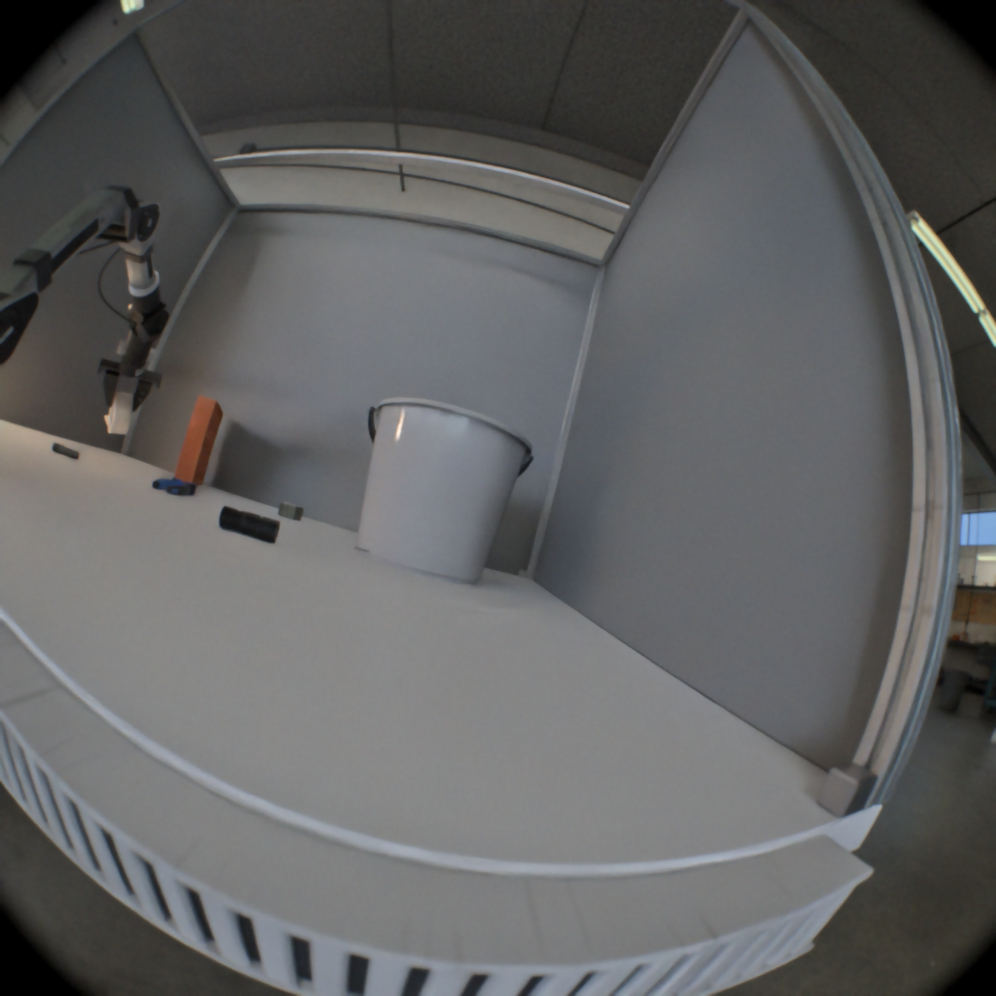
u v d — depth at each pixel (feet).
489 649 0.913
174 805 0.168
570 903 0.204
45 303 1.376
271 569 1.018
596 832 0.297
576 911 0.195
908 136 2.939
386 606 1.054
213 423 2.776
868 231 0.502
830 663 0.522
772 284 0.907
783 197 0.823
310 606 0.815
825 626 0.563
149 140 1.497
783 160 0.792
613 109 6.716
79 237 0.591
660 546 1.343
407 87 6.749
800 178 0.722
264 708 0.358
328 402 3.403
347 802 0.263
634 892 0.218
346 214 3.539
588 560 2.103
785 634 0.662
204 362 3.263
